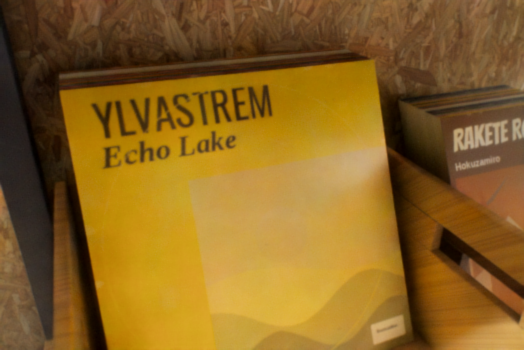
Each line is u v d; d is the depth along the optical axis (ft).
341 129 1.571
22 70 1.459
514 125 1.721
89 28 1.482
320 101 1.541
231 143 1.433
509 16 2.141
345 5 1.796
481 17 2.080
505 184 1.695
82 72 1.446
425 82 2.116
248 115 1.452
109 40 1.520
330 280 1.561
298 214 1.517
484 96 1.840
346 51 1.730
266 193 1.476
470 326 1.447
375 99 1.617
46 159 1.606
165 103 1.361
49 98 1.525
